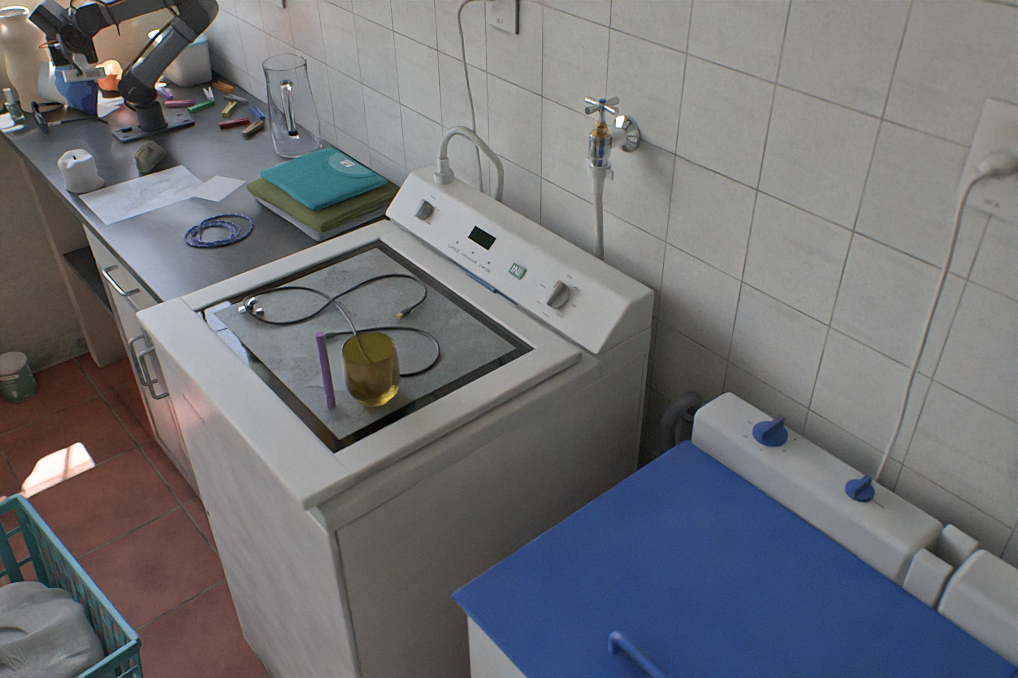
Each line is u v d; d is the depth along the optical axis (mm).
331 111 2161
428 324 1451
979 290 1057
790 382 1344
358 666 1349
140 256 1805
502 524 1424
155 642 2082
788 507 1232
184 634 2098
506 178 1706
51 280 2778
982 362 1090
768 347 1351
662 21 1265
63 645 1849
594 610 1097
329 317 1470
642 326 1420
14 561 2091
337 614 1292
